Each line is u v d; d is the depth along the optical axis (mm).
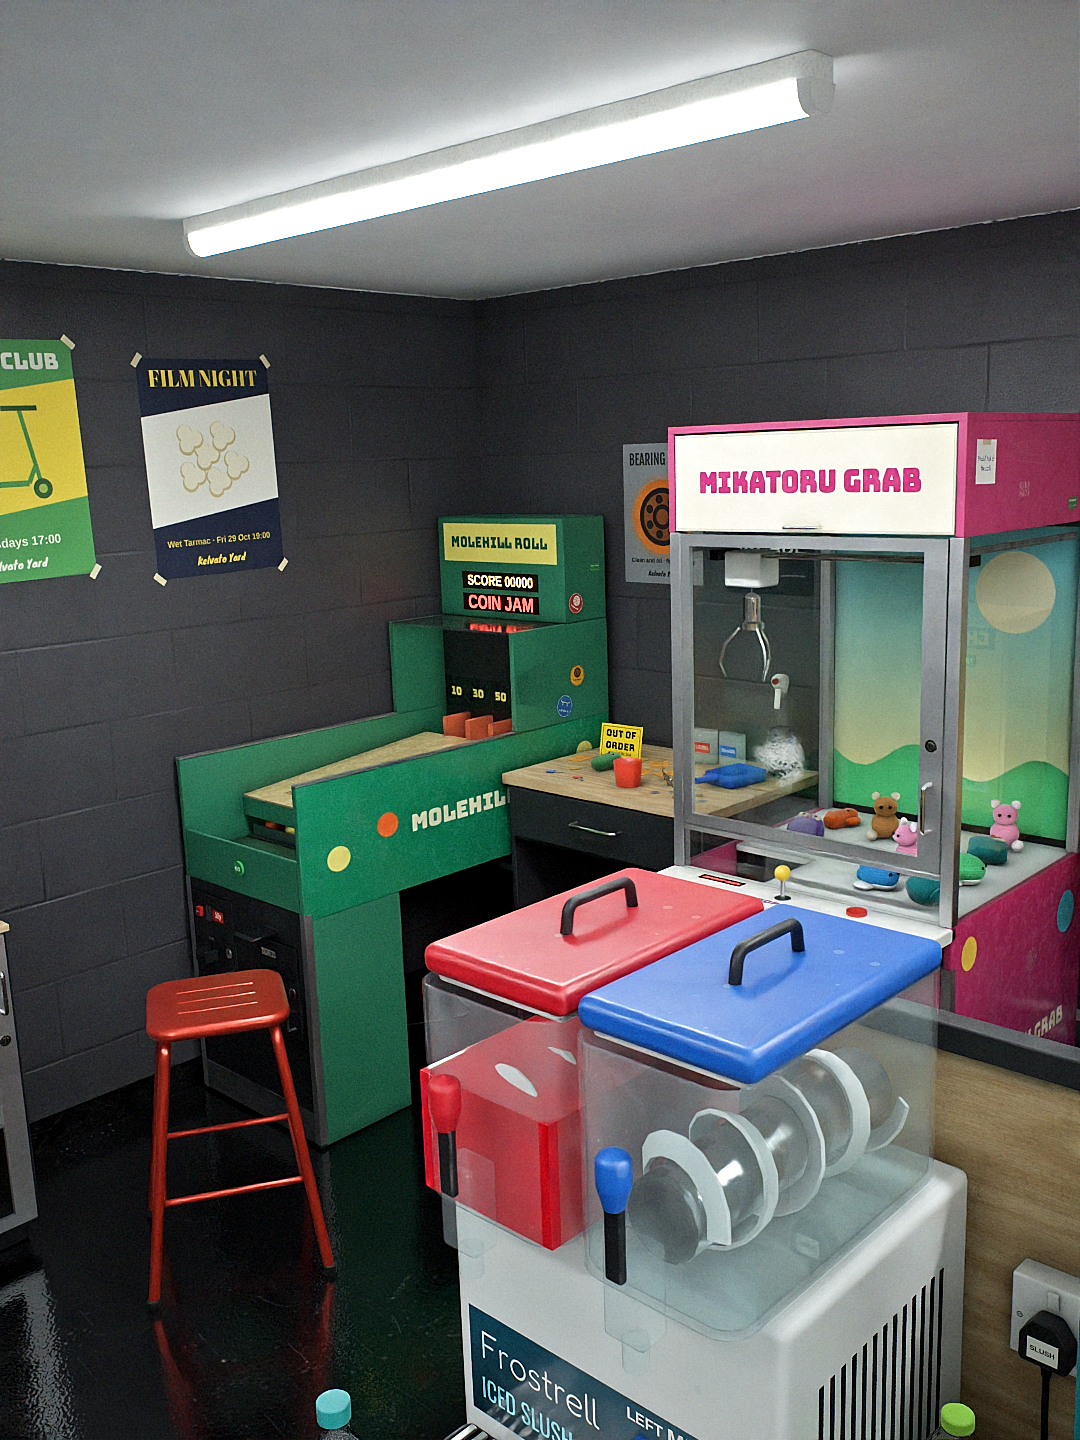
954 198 2847
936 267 3255
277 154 2243
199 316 3622
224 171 2358
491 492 4447
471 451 4420
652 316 3868
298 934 3416
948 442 2525
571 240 3232
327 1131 3523
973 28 1687
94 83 1799
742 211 2918
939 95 2005
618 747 3947
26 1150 3074
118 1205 3282
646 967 1168
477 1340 1339
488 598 4199
